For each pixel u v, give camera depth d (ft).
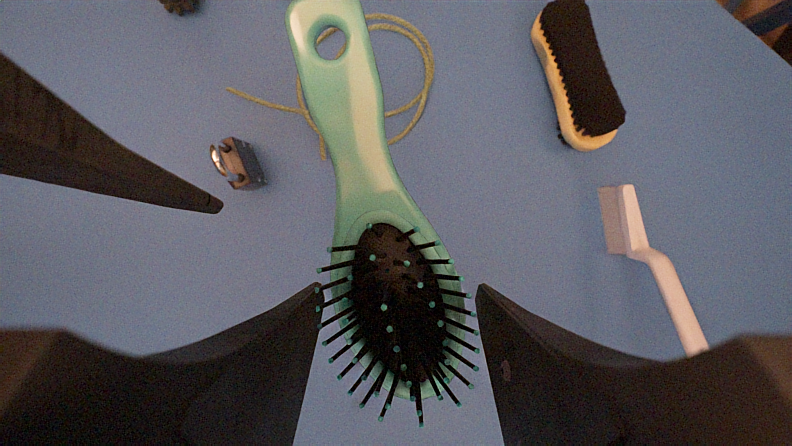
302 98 1.362
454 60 1.383
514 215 1.419
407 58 1.374
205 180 1.358
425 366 0.505
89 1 1.312
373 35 1.365
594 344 0.284
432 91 1.384
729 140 1.449
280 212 1.376
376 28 1.351
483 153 1.403
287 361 0.364
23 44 1.307
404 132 1.368
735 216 1.463
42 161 0.268
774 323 1.490
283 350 0.351
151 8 1.323
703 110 1.438
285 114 1.361
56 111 0.238
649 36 1.415
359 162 0.477
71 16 1.311
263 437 0.312
